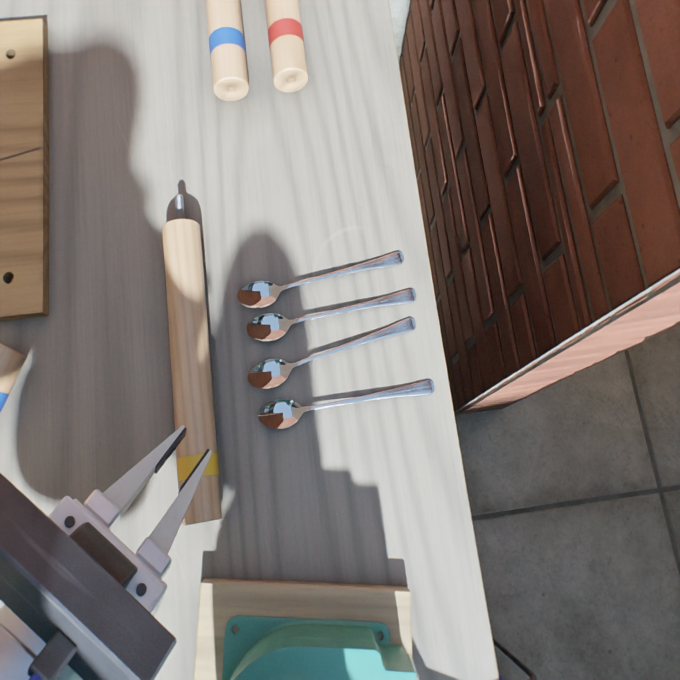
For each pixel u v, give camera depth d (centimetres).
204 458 43.8
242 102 59.2
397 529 50.7
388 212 56.7
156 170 57.8
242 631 47.1
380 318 54.5
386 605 47.8
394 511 51.0
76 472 52.0
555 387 131.2
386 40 60.5
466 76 95.1
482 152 90.3
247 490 51.5
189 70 60.0
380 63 60.0
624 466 127.6
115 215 56.9
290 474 51.7
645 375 131.5
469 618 49.2
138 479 41.7
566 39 61.2
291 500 51.2
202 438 49.3
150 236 56.4
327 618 47.6
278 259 55.8
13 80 58.6
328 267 55.6
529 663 120.0
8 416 53.0
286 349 54.0
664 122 47.2
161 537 40.5
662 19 46.4
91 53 60.5
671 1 45.3
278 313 54.7
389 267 55.5
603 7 54.9
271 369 53.4
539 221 72.4
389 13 61.1
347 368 53.6
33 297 54.0
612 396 130.7
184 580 50.0
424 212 135.1
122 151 58.3
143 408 53.0
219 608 47.9
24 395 53.4
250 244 56.1
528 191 74.7
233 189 57.3
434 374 53.4
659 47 47.0
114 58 60.4
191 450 48.9
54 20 61.3
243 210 56.9
